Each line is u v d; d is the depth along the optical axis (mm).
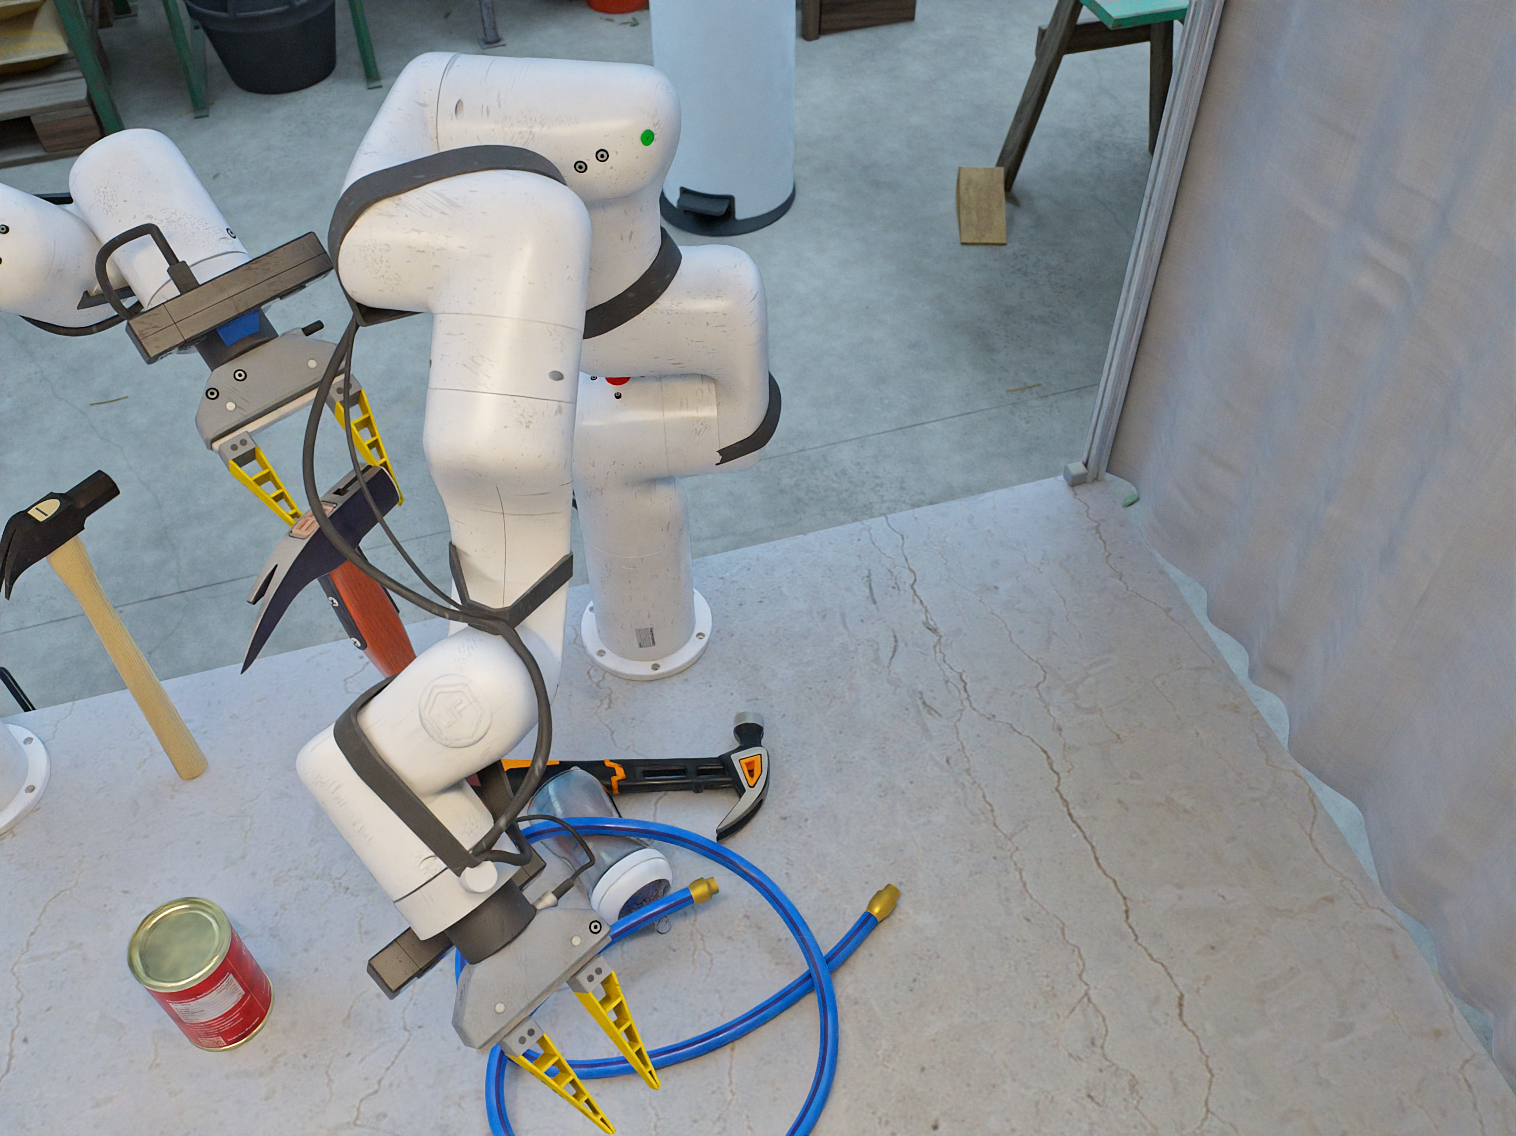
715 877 1097
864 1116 966
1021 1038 1004
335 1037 1007
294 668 1244
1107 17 2019
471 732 714
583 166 785
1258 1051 995
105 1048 1000
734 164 2848
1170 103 1087
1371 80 908
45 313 833
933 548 1342
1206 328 1158
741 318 955
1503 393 840
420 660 726
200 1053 998
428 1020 1016
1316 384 1037
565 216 718
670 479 1130
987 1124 961
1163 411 1300
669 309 946
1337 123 945
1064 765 1168
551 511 788
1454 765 970
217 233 836
